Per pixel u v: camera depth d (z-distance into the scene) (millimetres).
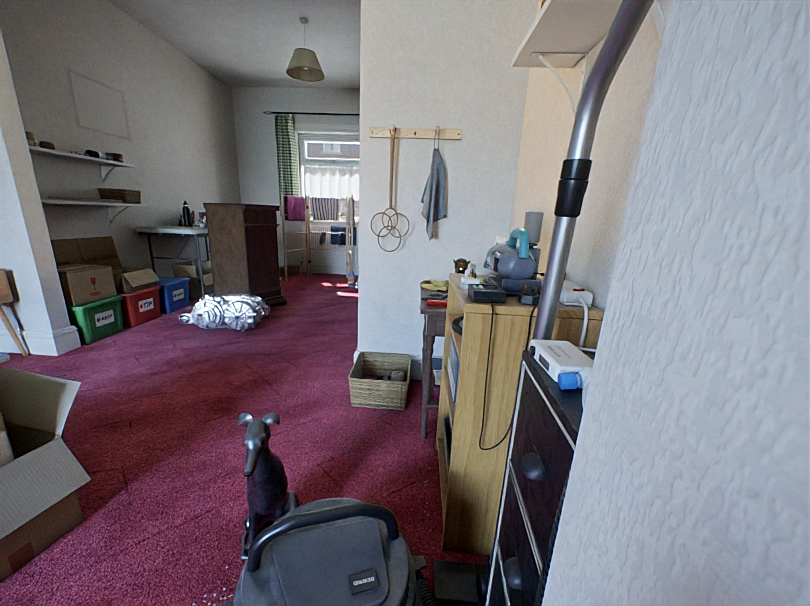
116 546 995
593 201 946
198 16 3206
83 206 2908
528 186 1535
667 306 155
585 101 484
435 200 1796
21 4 2389
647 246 171
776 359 107
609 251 852
